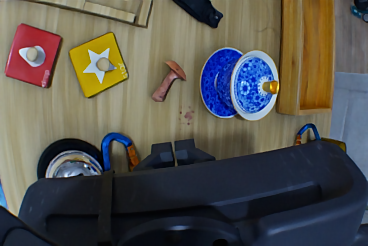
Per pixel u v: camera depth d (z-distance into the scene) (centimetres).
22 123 27.8
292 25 51.6
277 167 14.8
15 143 27.2
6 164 26.2
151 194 13.8
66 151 29.4
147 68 38.0
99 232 10.1
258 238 9.8
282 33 53.6
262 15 50.7
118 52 34.0
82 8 29.8
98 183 14.8
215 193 13.5
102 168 33.4
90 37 32.5
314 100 62.5
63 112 31.2
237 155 50.1
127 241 9.9
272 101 42.6
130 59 36.3
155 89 39.0
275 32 53.4
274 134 56.0
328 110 59.3
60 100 30.9
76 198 13.5
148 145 39.2
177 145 20.1
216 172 15.1
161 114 40.0
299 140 59.1
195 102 43.4
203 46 43.3
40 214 12.0
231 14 46.1
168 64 37.2
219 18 43.2
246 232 10.7
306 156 15.4
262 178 14.2
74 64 30.7
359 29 250.8
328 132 71.1
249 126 51.2
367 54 268.8
